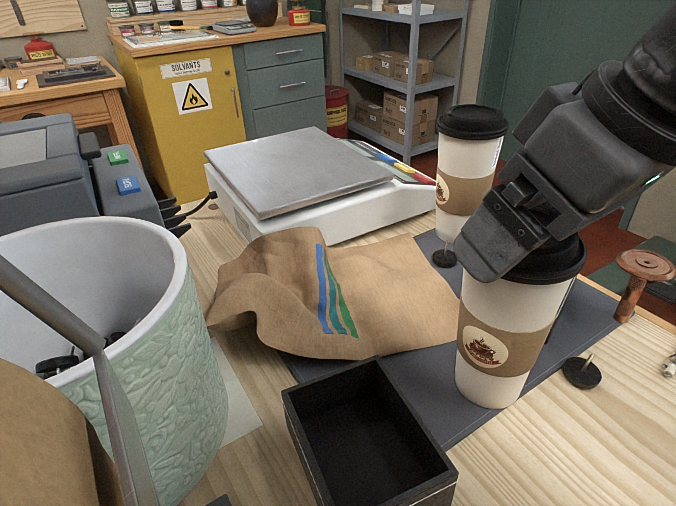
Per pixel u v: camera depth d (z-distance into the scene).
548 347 0.433
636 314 0.472
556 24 2.366
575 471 0.336
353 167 0.595
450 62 2.832
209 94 2.188
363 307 0.481
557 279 0.280
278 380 0.416
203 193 2.423
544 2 2.381
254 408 0.392
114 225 0.355
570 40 2.331
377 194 0.578
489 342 0.329
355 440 0.354
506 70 2.696
